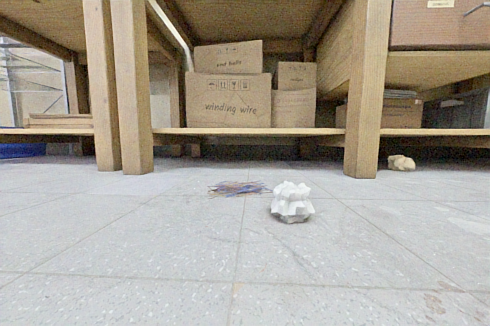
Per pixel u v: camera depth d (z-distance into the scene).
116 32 0.480
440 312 0.110
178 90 1.071
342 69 0.701
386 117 0.723
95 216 0.244
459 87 1.062
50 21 0.810
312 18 0.862
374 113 0.477
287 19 0.870
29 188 0.379
